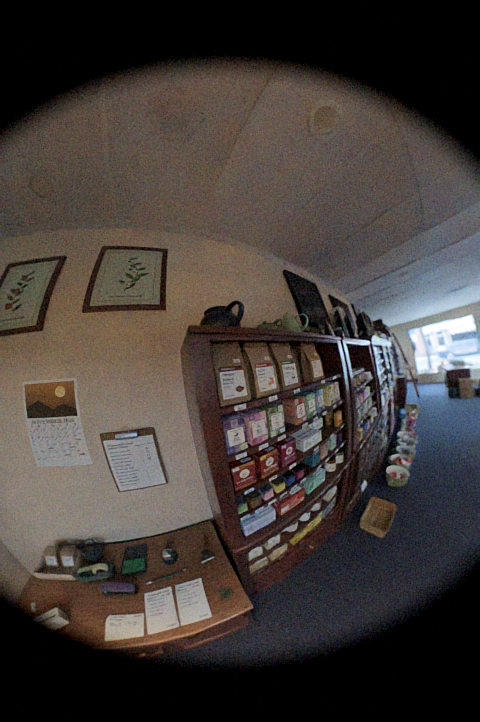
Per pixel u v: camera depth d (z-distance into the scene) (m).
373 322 2.539
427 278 0.892
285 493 0.381
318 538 0.415
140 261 0.571
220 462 0.297
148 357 0.541
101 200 0.336
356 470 0.596
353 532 0.414
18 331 0.288
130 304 0.522
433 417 1.135
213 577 0.168
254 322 0.808
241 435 0.370
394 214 0.359
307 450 0.478
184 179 0.354
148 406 0.507
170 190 0.402
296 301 1.023
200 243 0.767
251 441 0.381
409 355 3.271
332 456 0.541
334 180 0.298
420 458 0.698
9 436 0.218
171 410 0.541
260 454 0.396
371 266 0.998
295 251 0.952
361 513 0.538
